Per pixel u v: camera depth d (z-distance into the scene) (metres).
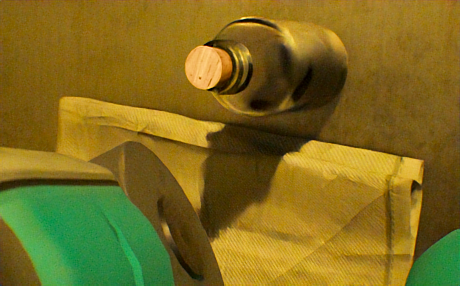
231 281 0.368
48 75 0.427
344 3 0.338
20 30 0.434
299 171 0.326
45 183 0.053
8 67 0.442
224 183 0.357
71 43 0.417
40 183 0.052
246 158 0.338
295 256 0.355
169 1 0.383
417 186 0.321
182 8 0.379
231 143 0.339
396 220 0.318
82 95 0.416
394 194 0.308
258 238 0.363
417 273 0.123
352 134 0.341
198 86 0.262
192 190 0.371
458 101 0.317
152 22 0.389
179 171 0.369
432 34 0.320
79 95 0.417
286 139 0.349
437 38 0.319
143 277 0.059
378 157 0.328
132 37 0.396
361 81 0.337
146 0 0.390
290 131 0.356
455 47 0.316
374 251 0.333
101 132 0.386
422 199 0.328
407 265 0.327
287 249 0.357
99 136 0.388
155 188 0.077
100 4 0.404
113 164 0.071
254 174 0.344
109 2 0.401
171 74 0.386
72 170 0.060
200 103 0.379
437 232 0.326
